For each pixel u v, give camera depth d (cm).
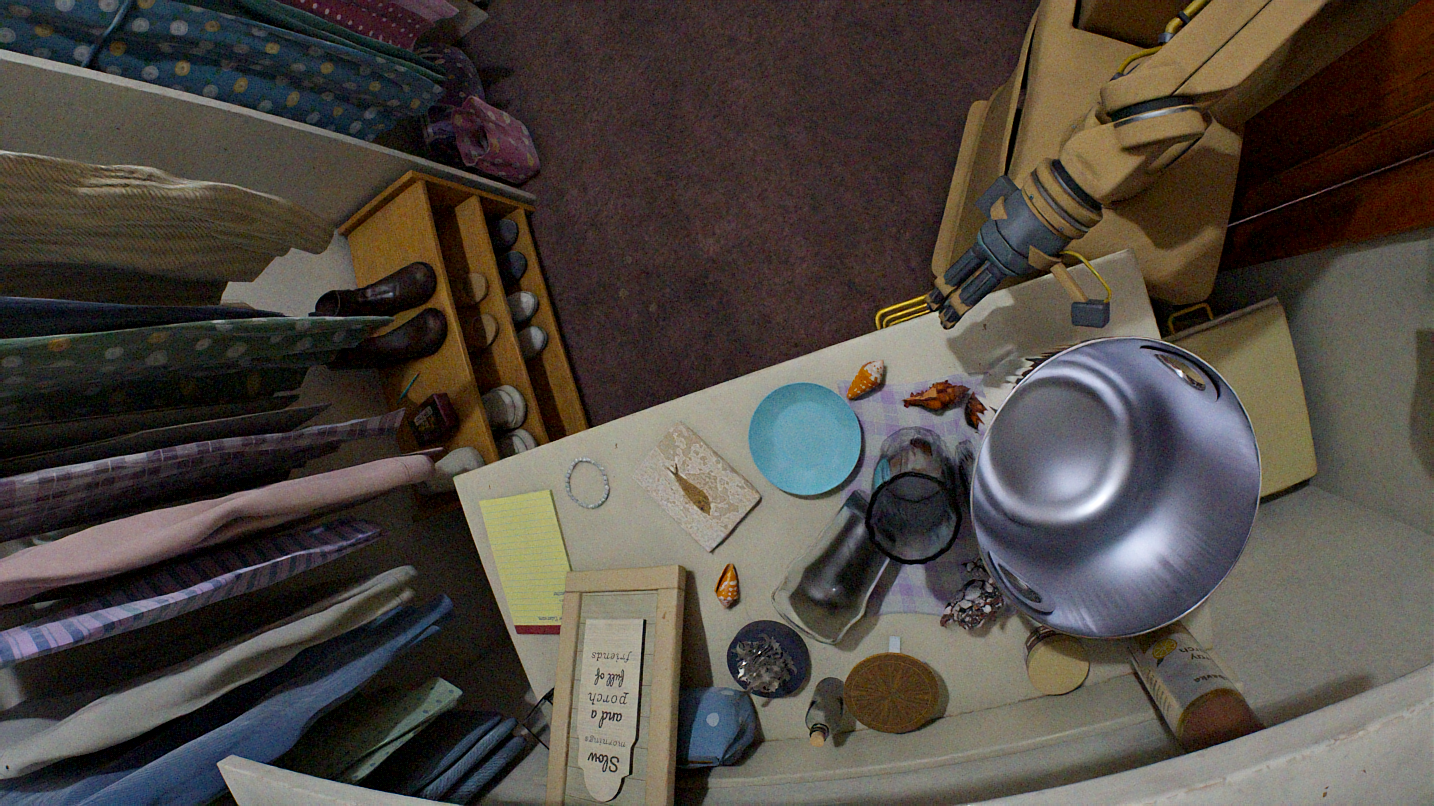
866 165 135.0
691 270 153.3
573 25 155.9
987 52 120.9
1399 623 35.6
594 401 167.7
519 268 158.8
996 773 48.5
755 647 62.5
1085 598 39.4
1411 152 37.5
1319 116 50.5
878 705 55.3
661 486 66.3
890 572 59.7
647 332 159.6
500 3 163.6
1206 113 38.3
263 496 54.6
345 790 30.4
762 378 61.9
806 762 60.0
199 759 37.5
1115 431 50.1
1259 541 64.0
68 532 61.8
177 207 52.9
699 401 64.6
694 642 68.7
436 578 135.2
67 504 44.4
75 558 34.7
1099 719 47.5
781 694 63.2
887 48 128.8
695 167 149.3
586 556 72.2
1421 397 41.7
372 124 109.2
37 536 56.8
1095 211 33.8
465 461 120.6
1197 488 37.6
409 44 107.4
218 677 44.0
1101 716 47.8
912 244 134.0
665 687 58.1
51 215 40.2
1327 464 64.0
